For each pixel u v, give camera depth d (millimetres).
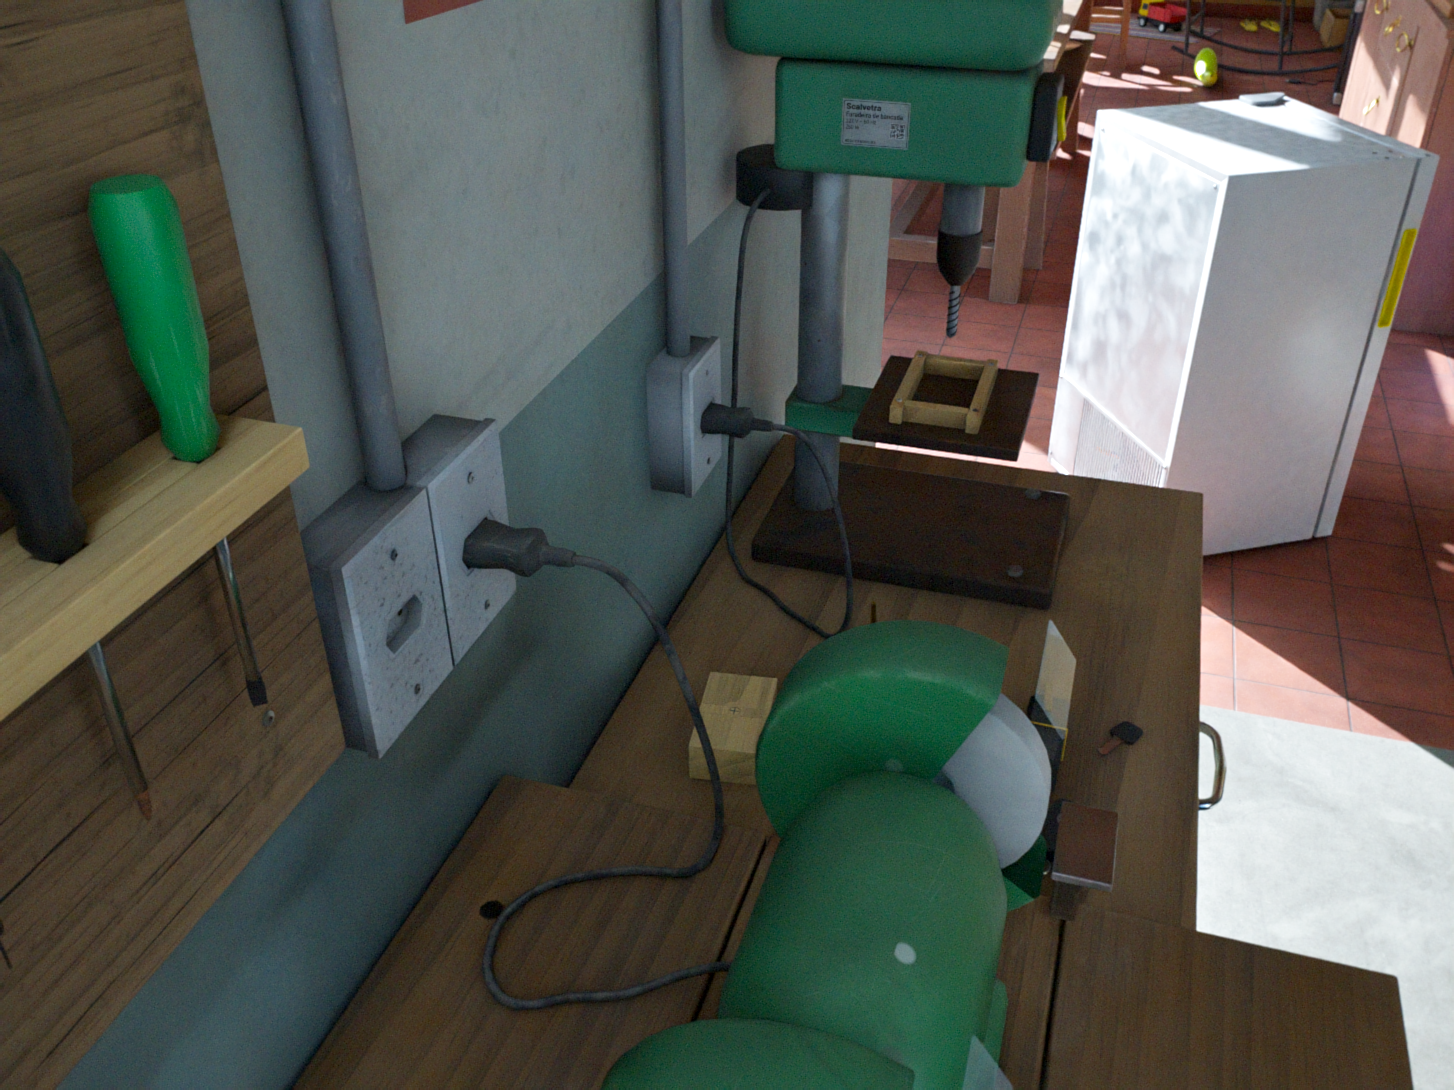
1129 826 1027
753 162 1203
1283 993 771
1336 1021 754
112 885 509
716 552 1372
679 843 878
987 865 642
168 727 526
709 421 1139
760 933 602
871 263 2005
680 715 1146
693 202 1153
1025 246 4022
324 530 655
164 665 517
